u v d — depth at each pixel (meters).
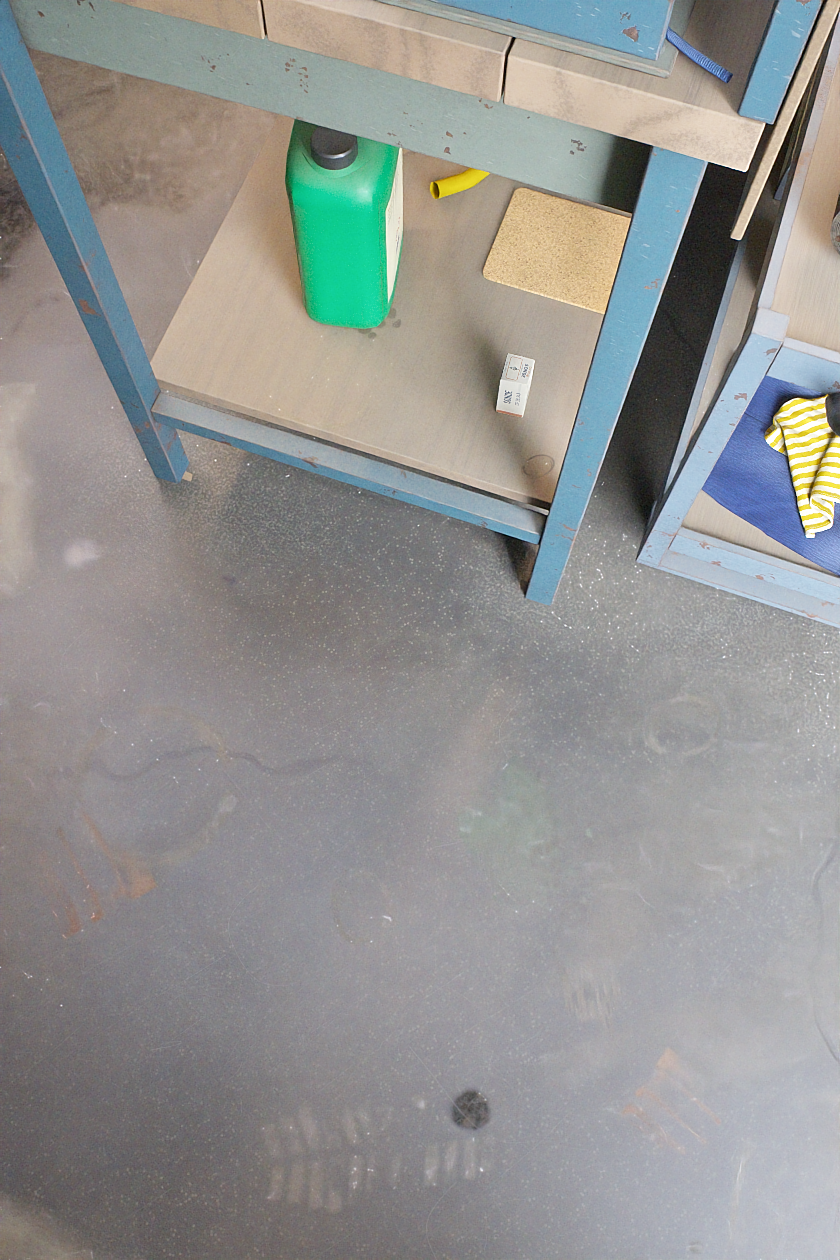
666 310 1.664
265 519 1.540
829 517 1.308
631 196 0.812
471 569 1.517
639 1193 1.255
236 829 1.394
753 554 1.292
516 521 1.322
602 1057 1.305
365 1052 1.305
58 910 1.358
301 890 1.369
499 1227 1.242
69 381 1.614
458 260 1.424
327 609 1.495
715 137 0.660
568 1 0.630
